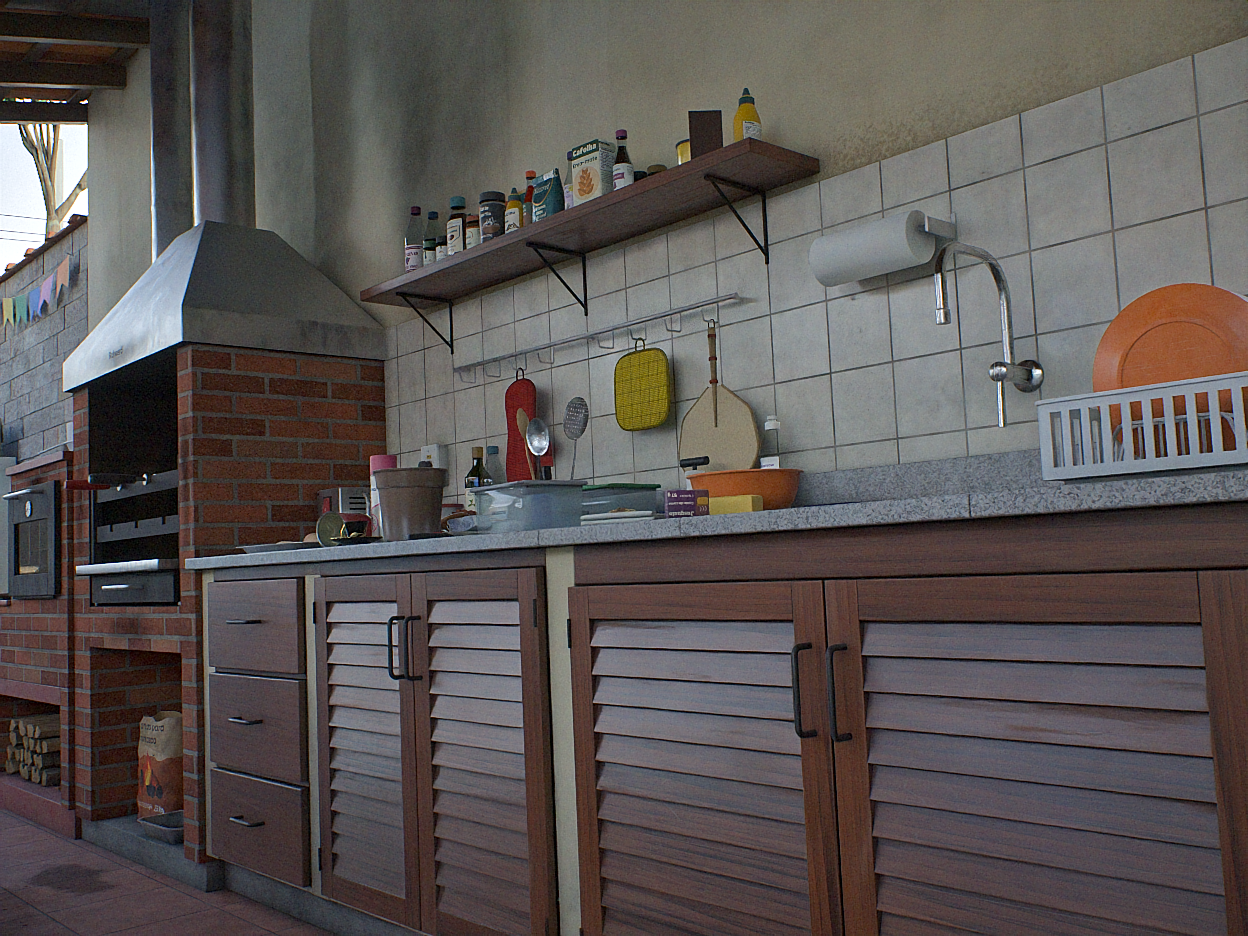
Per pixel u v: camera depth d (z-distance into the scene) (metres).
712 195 2.532
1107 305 1.953
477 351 3.293
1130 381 1.413
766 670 1.693
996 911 1.419
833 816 1.591
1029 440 2.051
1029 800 1.389
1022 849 1.391
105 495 3.782
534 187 2.880
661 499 2.711
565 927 2.035
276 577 2.880
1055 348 2.019
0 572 6.431
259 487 3.349
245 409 3.341
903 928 1.515
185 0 4.682
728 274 2.590
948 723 1.468
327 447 3.506
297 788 2.735
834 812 1.591
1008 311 2.013
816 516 1.593
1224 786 1.221
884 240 2.134
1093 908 1.324
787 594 1.659
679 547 1.849
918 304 2.225
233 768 3.036
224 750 3.032
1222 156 1.823
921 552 1.521
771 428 2.384
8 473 4.418
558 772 2.058
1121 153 1.941
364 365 3.617
